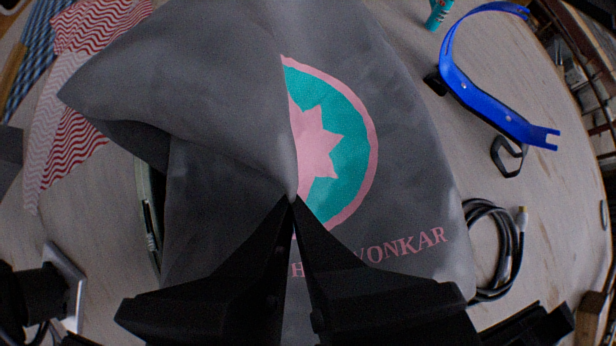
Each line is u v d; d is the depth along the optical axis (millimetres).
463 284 124
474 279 130
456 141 196
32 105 174
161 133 158
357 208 160
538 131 146
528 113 218
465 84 190
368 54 160
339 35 158
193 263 89
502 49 241
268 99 80
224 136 81
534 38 306
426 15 232
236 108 76
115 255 155
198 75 72
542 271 176
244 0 85
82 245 152
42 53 192
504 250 172
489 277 172
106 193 165
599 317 109
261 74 79
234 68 74
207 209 126
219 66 73
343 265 55
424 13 233
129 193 167
